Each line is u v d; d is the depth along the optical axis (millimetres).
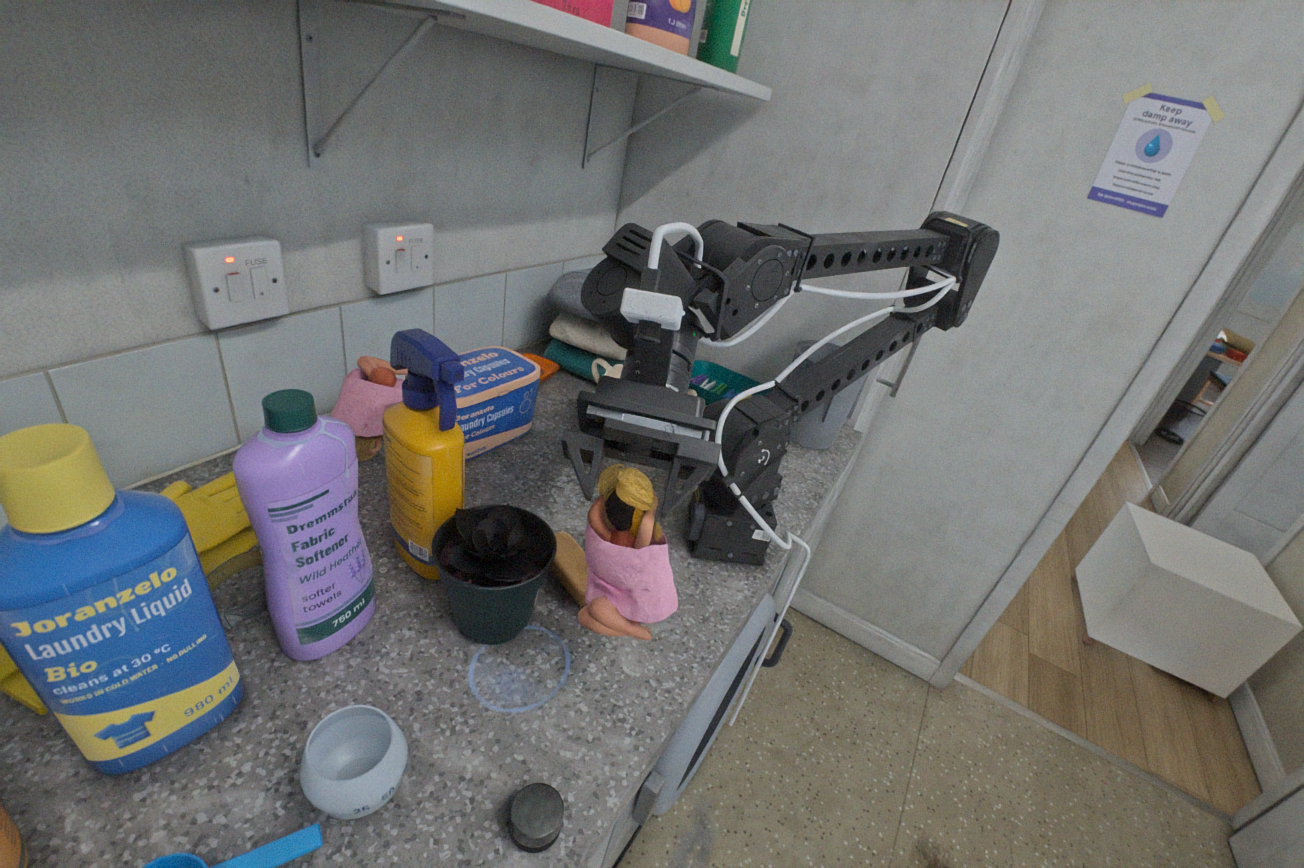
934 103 807
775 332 1070
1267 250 3218
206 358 589
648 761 453
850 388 897
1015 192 1180
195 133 501
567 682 499
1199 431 3000
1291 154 923
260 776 378
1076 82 1056
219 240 552
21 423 467
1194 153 1003
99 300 489
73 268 463
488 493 693
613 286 411
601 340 954
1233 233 1006
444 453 487
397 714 440
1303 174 3008
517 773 422
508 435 781
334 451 395
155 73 455
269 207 588
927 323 733
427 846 367
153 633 326
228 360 610
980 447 1415
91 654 301
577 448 428
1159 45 972
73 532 279
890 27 797
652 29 709
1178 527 2056
